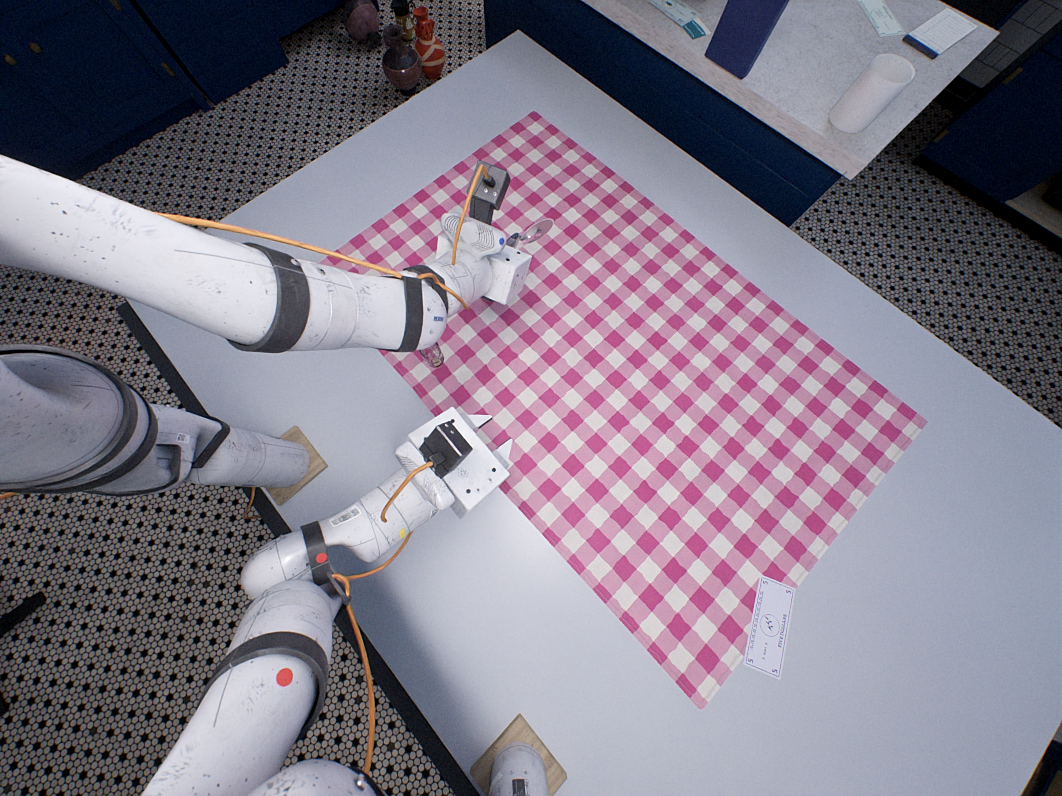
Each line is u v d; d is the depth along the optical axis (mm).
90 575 1411
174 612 1376
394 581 674
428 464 351
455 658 640
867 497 714
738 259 865
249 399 770
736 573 677
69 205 159
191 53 1876
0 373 138
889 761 600
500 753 584
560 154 952
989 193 1792
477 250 476
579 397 770
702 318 821
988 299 1743
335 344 294
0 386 140
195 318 217
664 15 891
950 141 1773
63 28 1564
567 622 655
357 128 2040
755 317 822
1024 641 647
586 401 768
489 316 823
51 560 1426
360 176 933
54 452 212
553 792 578
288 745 216
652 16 890
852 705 621
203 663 1330
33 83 1605
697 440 744
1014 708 620
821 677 632
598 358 795
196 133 2030
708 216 899
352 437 748
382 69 2168
